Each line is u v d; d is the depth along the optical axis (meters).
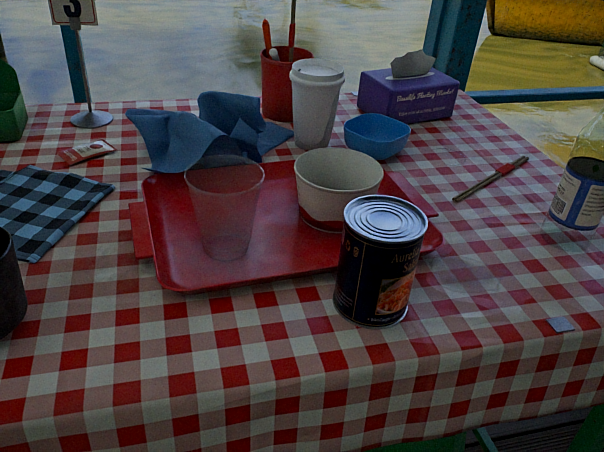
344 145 0.944
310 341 0.563
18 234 0.673
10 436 0.470
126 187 0.788
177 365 0.527
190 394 0.502
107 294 0.602
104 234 0.692
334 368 0.537
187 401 0.503
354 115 1.054
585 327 0.606
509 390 0.619
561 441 1.334
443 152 0.944
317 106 0.859
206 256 0.661
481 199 0.821
